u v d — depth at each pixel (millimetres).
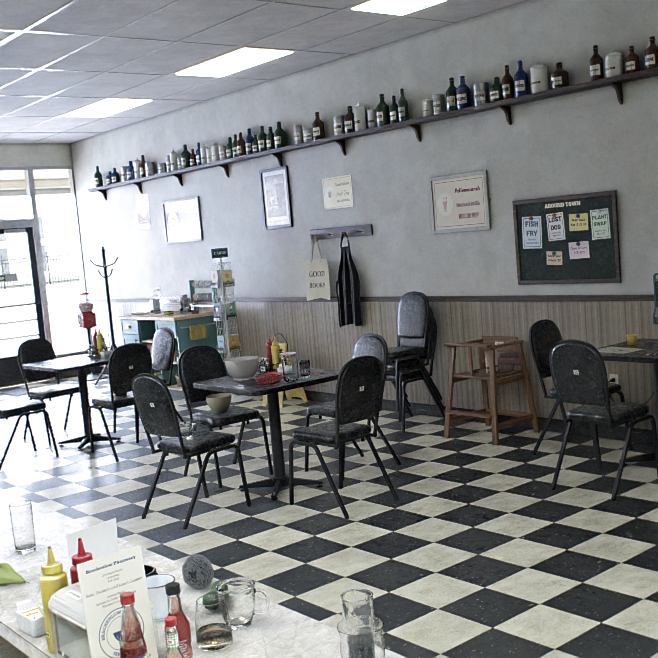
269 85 9275
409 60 7779
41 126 11018
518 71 6820
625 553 4456
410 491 5841
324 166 8792
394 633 3795
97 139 12229
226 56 7895
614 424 5365
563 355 5416
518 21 6886
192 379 6689
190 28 6769
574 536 4757
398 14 6900
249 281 9982
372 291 8505
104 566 1879
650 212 6268
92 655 1850
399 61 7868
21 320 12502
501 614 3888
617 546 4559
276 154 9225
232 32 7013
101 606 1869
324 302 9050
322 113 8714
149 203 11401
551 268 6941
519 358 7091
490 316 7463
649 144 6208
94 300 12876
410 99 7829
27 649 2150
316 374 6047
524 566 4405
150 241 11503
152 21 6463
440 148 7643
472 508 5379
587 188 6622
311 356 9318
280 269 9531
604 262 6585
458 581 4292
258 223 9720
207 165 10041
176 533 5390
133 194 11678
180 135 10659
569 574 4257
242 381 6021
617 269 6500
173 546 5158
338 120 8370
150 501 5772
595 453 6112
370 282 8510
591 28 6427
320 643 1997
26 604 2220
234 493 6152
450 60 7438
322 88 8668
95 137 12265
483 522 5109
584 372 5346
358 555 4757
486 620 3842
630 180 6352
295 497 5931
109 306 11798
